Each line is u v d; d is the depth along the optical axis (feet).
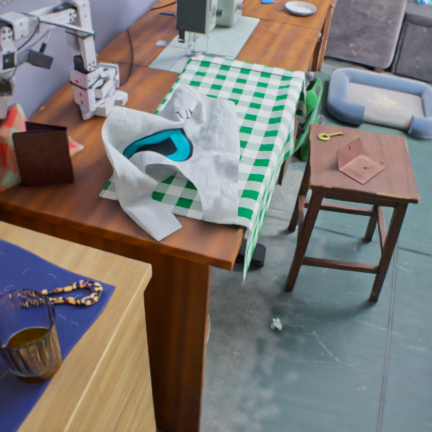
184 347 3.349
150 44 4.300
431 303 5.643
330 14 8.665
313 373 4.934
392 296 5.691
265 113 3.591
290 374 4.914
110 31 4.520
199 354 3.355
